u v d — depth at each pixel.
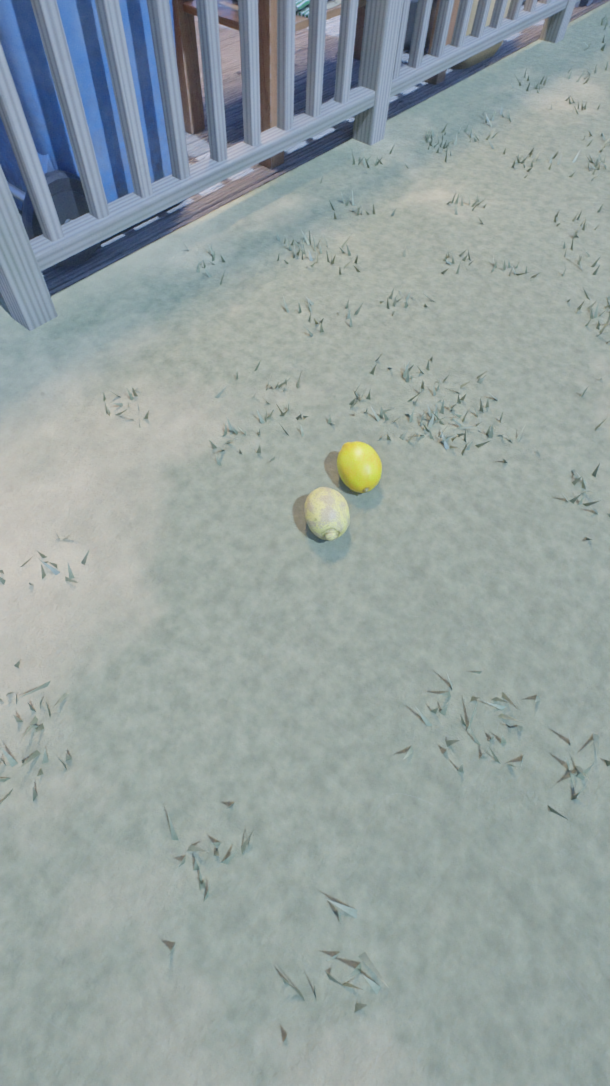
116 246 1.389
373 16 1.494
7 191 1.008
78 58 1.093
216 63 1.200
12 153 1.276
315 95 1.465
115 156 1.269
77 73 1.107
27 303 1.160
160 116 1.295
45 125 1.133
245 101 1.334
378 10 1.477
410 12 2.092
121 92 1.087
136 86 1.211
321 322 1.229
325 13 1.343
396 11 1.487
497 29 1.915
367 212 1.486
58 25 0.943
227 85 1.969
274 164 1.618
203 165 1.343
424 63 1.735
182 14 1.513
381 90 1.617
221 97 1.256
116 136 1.243
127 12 1.112
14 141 1.000
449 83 2.005
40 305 1.185
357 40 2.075
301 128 1.475
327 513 0.862
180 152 1.255
